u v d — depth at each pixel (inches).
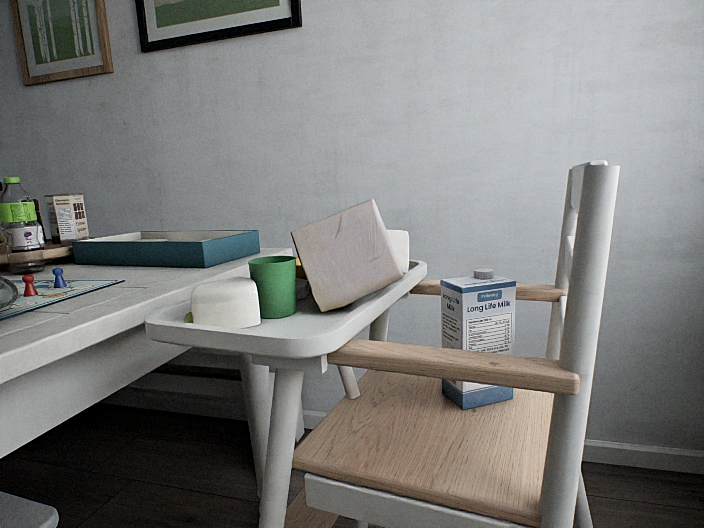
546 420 24.37
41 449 64.74
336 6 54.66
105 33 63.79
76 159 70.50
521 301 55.15
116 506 52.13
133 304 25.15
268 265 22.37
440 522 19.49
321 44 56.07
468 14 50.68
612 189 14.73
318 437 23.87
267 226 63.13
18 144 73.35
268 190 62.02
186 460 60.53
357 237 23.42
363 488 20.97
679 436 52.89
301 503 33.16
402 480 20.15
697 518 45.85
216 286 21.88
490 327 25.47
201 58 61.08
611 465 55.01
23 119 72.04
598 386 54.46
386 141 56.10
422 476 20.29
